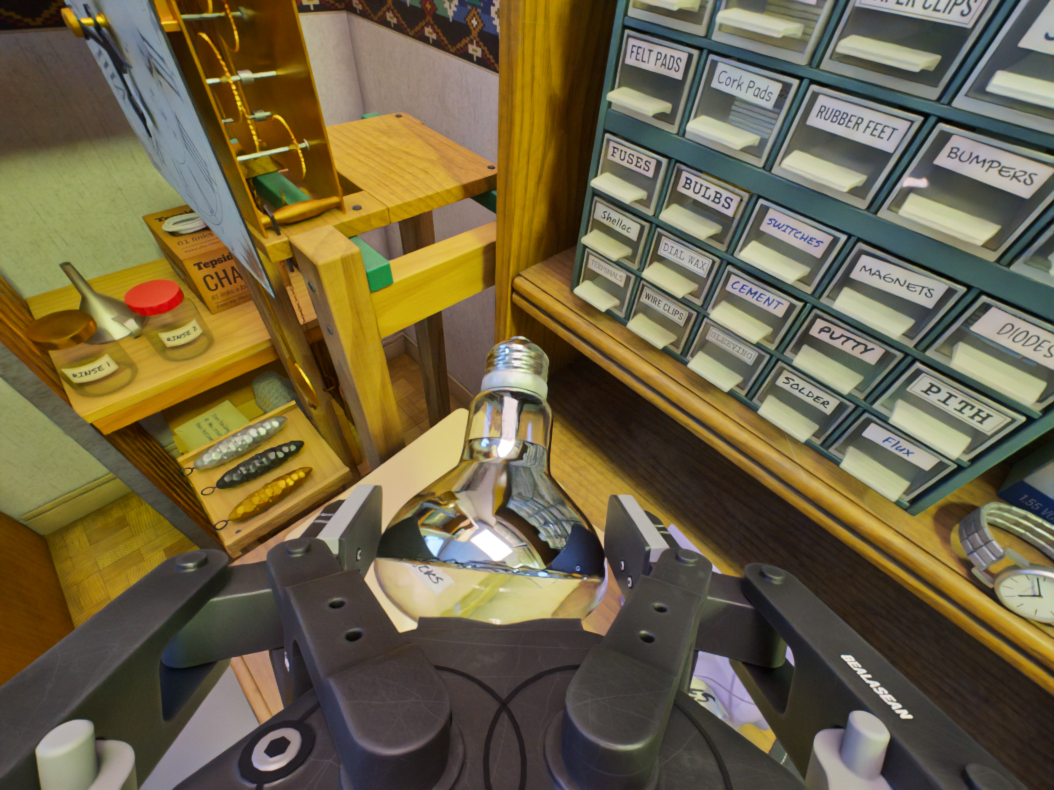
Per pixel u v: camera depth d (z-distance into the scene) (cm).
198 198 30.3
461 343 122.6
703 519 46.9
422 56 78.8
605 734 5.4
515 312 44.7
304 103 32.3
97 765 5.9
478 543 12.4
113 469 64.7
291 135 33.0
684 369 34.7
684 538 32.4
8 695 6.1
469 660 7.4
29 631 80.7
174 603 8.0
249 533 63.3
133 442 78.3
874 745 6.6
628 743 5.3
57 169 73.4
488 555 12.2
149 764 7.4
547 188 37.5
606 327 37.2
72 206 77.1
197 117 20.7
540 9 27.8
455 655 7.5
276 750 5.7
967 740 6.6
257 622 9.4
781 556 45.0
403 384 145.2
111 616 7.6
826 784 6.7
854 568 44.8
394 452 50.8
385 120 51.0
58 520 105.3
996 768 6.2
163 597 8.2
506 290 42.3
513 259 39.8
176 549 105.8
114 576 100.8
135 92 28.1
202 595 8.6
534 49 29.1
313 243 32.8
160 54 20.0
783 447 30.4
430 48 76.5
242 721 63.5
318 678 6.3
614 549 14.3
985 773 5.9
